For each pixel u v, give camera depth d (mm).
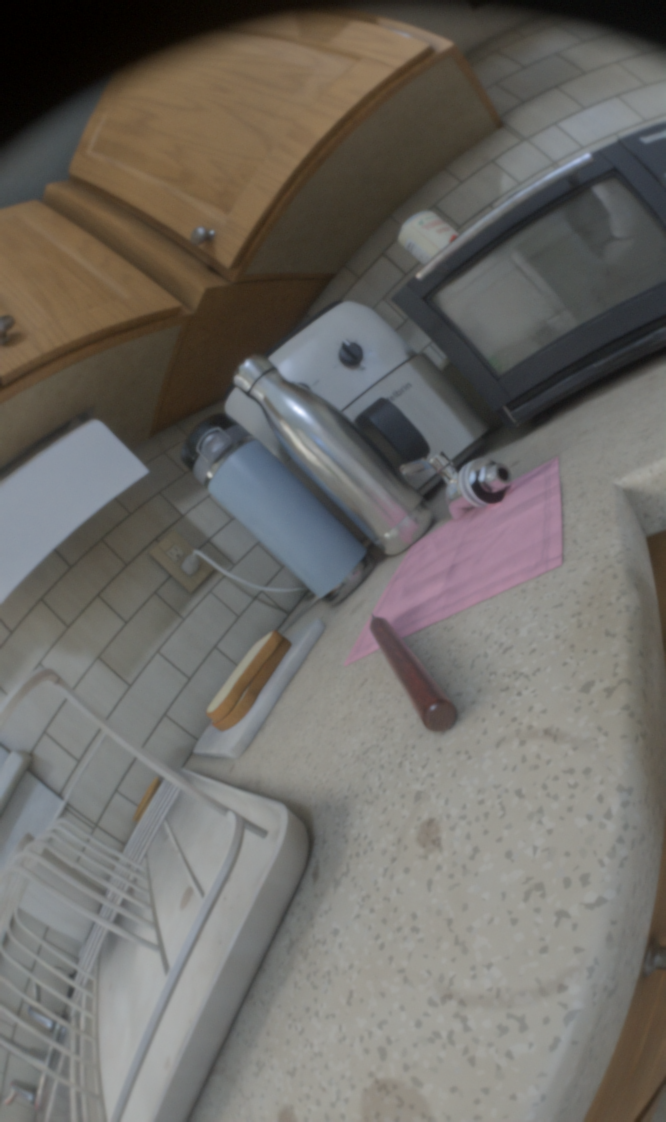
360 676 217
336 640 311
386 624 207
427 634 190
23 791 309
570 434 264
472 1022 51
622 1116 93
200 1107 52
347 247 409
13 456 238
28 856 92
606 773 74
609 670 93
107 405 351
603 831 66
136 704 481
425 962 69
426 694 127
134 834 315
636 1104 115
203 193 174
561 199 137
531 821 80
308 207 247
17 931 227
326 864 119
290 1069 59
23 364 154
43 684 374
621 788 69
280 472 338
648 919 66
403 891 90
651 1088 149
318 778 168
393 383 382
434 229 249
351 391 376
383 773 135
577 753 84
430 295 264
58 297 160
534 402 323
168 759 499
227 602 627
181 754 516
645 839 67
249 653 418
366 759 150
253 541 686
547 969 52
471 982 59
